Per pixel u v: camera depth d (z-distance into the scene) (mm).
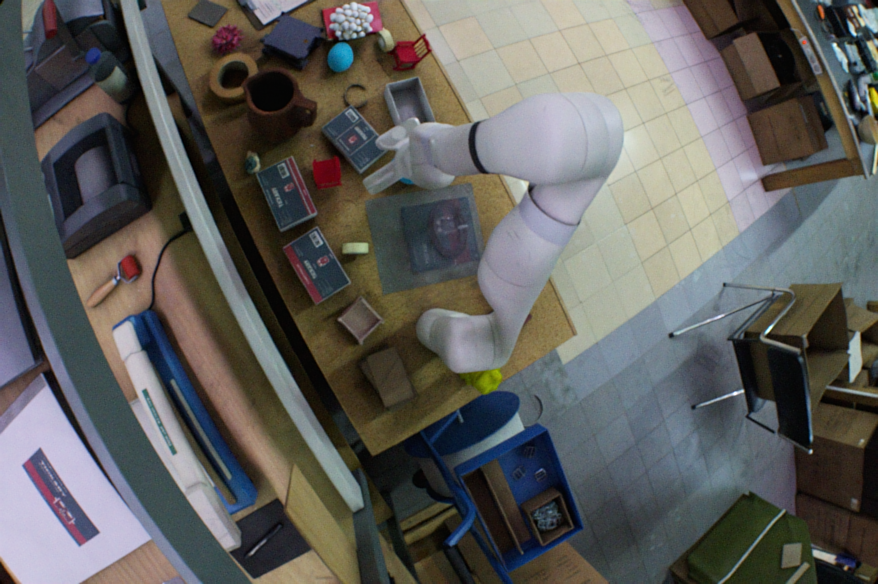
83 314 255
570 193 491
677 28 2187
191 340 860
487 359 741
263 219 968
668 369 2148
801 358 1309
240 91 900
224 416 876
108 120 678
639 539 2149
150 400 704
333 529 657
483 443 1352
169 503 249
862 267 2728
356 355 1017
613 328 2064
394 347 984
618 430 2084
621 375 2079
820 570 1652
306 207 929
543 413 1989
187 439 792
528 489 1112
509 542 1099
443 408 1063
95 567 244
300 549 908
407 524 1836
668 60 2159
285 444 906
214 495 710
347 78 1002
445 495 1419
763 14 2111
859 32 1627
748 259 2291
